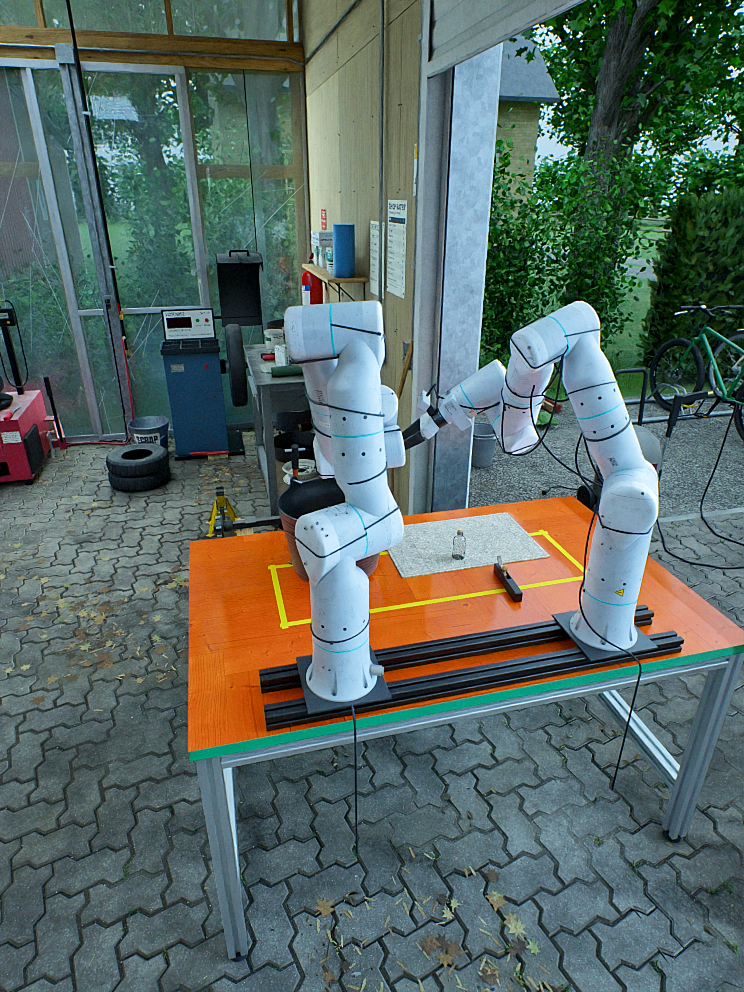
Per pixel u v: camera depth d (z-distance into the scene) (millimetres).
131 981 1590
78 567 3362
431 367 2436
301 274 5008
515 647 1564
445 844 1926
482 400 1671
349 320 1125
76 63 4017
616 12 7012
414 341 2370
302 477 3828
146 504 4061
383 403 1461
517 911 1745
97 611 3002
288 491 1899
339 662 1316
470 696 1418
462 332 2342
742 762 2205
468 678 1413
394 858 1885
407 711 1386
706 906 1758
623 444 1381
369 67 2858
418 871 1849
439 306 2294
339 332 1128
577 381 1360
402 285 2718
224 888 1496
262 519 3469
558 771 2170
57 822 2000
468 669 1440
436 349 2373
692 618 1681
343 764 2197
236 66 4264
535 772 2171
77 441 5074
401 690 1379
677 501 4102
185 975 1602
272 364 3717
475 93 2012
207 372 4517
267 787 2111
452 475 2595
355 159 3275
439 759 2217
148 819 2003
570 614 1620
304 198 4752
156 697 2491
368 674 1372
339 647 1299
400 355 2864
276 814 2026
